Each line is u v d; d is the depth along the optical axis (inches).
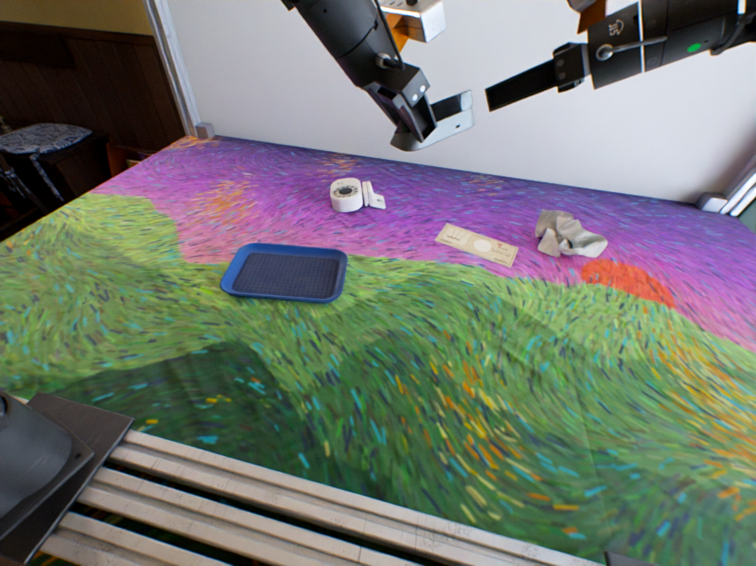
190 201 30.00
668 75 27.93
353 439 15.61
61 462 12.78
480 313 21.76
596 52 11.41
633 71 11.48
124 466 14.23
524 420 16.66
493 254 26.34
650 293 23.93
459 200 32.38
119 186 31.33
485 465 15.05
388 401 17.06
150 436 14.17
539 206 32.26
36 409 14.54
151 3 32.13
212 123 40.52
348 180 31.02
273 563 11.40
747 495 14.66
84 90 70.95
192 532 11.88
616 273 25.39
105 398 16.49
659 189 34.02
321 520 12.33
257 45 33.57
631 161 32.89
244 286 22.29
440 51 30.43
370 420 16.30
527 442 15.88
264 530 12.01
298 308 21.35
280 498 12.75
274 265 23.96
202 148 38.36
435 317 21.33
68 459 13.04
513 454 15.45
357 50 12.06
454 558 11.69
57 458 12.60
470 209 31.25
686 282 25.00
